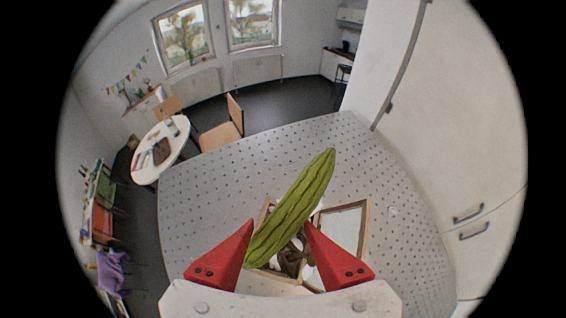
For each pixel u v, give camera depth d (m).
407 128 0.607
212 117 2.128
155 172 0.672
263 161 0.604
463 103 0.225
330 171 0.151
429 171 0.527
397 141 0.707
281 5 1.452
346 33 2.268
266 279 0.336
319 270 0.078
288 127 0.735
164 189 0.478
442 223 0.436
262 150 0.638
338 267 0.059
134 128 1.399
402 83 0.517
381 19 0.380
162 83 1.545
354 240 0.256
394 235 0.416
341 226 0.318
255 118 2.109
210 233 0.408
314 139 0.693
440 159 0.441
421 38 0.262
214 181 0.533
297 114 2.204
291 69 2.838
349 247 0.256
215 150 0.627
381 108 0.733
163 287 0.572
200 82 1.961
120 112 1.135
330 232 0.342
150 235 0.911
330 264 0.064
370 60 0.636
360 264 0.058
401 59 0.449
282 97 2.506
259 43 2.089
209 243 0.385
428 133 0.482
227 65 2.098
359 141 0.706
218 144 1.211
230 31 1.620
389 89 0.625
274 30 1.963
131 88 1.080
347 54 2.435
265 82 2.834
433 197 0.514
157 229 0.364
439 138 0.422
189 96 2.034
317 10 1.709
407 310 0.174
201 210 0.454
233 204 0.485
